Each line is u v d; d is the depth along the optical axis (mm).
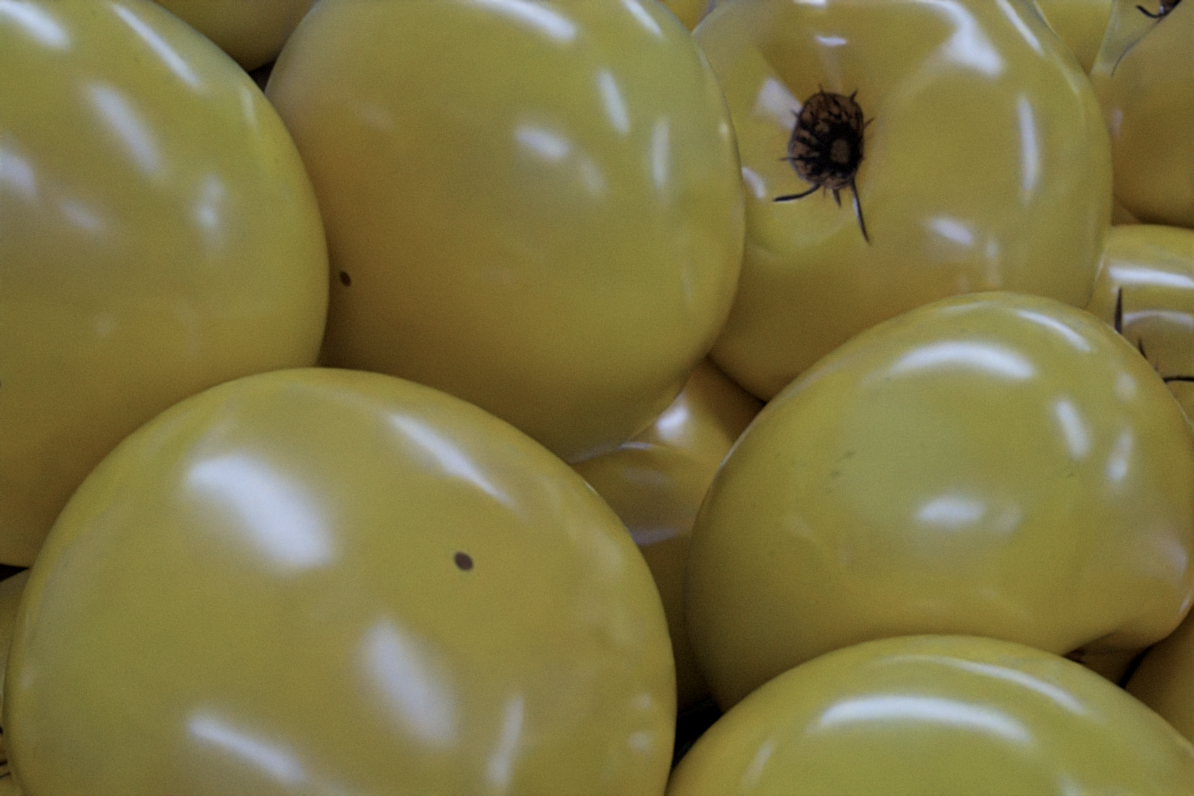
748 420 411
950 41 384
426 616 266
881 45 387
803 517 329
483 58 329
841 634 329
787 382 398
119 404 306
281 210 315
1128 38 450
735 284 355
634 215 331
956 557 321
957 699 290
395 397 293
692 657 387
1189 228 430
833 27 390
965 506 320
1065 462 322
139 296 300
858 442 327
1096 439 324
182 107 304
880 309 378
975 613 323
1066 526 322
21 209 292
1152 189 435
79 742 257
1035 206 374
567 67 328
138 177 298
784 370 396
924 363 331
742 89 396
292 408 284
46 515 317
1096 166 385
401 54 335
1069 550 324
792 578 330
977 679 294
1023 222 373
